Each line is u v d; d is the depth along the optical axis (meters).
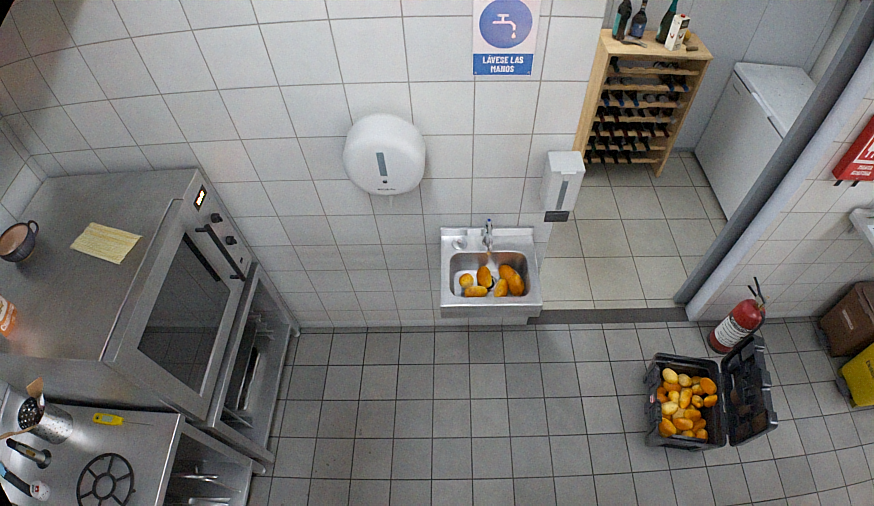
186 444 1.683
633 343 2.529
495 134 1.473
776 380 2.373
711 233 3.019
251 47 1.200
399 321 2.549
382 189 1.497
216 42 1.180
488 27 1.173
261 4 1.103
